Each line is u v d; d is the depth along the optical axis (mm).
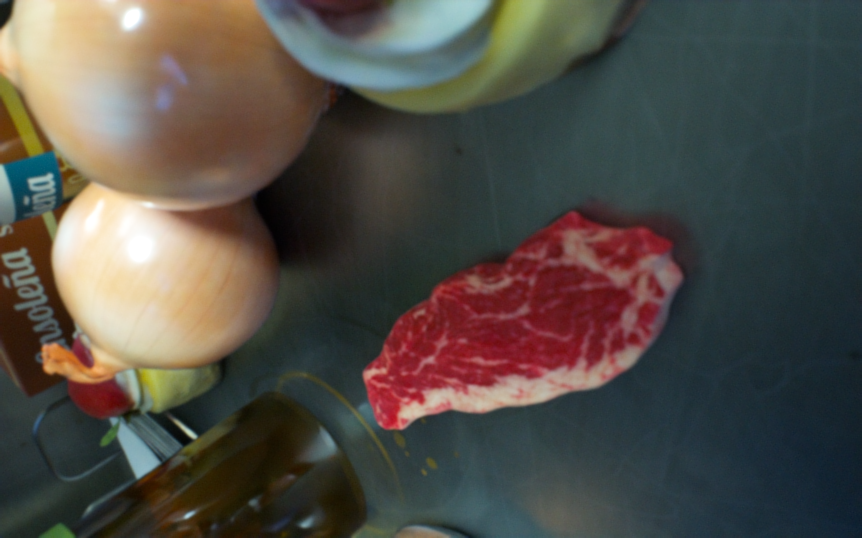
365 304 234
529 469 211
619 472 183
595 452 186
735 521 162
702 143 127
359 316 241
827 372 130
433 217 190
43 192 278
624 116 136
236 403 370
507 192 166
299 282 260
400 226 202
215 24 142
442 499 257
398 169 191
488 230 177
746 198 126
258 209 242
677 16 120
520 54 106
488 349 181
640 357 160
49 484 543
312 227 236
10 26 158
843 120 110
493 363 183
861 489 136
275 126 159
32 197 275
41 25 140
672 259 143
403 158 187
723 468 158
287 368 303
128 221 203
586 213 153
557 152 151
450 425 231
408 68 109
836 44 106
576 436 189
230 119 149
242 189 170
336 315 252
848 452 134
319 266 245
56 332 429
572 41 111
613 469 184
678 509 174
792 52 110
